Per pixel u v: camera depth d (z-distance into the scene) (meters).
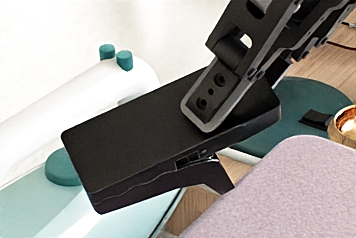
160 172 0.497
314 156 0.800
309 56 1.192
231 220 0.740
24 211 0.669
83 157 0.496
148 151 0.494
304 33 0.459
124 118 0.505
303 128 1.035
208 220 0.741
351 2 0.484
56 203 0.675
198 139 0.494
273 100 0.501
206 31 1.130
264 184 0.773
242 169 1.017
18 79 0.894
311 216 0.740
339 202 0.752
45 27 0.901
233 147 1.033
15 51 0.879
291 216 0.741
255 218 0.741
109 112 0.508
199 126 0.496
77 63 0.957
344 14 0.496
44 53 0.912
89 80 0.680
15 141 0.626
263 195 0.762
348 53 1.194
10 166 0.626
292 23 0.524
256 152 1.014
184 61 1.112
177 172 0.505
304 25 0.459
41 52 0.908
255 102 0.502
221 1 1.136
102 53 0.703
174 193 0.775
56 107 0.654
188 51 1.112
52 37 0.914
